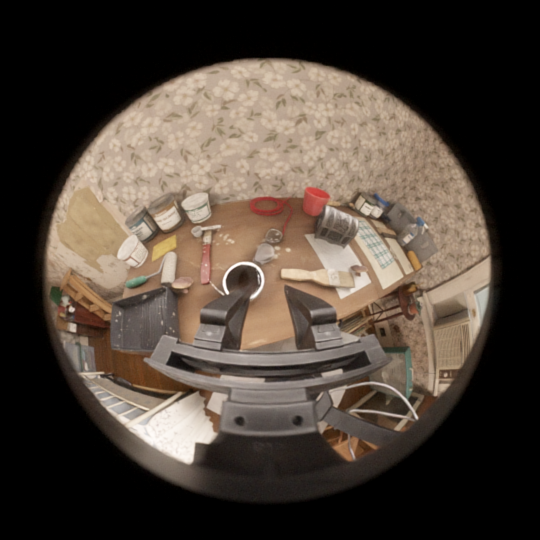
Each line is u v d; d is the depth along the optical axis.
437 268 0.328
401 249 0.451
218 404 0.256
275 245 0.343
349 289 0.301
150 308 0.215
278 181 0.422
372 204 0.420
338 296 0.290
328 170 0.376
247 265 0.256
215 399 0.263
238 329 0.101
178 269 0.289
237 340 0.098
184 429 0.284
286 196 0.507
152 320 0.202
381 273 0.342
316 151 0.289
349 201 0.564
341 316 0.268
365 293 0.301
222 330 0.068
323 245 0.360
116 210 0.209
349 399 0.683
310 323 0.071
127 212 0.258
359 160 0.296
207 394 0.679
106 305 0.506
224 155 0.265
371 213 0.512
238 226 0.368
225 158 0.278
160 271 0.264
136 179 0.176
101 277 0.414
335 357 0.052
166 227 0.323
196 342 0.059
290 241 0.354
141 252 0.270
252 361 0.053
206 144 0.203
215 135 0.183
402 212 0.410
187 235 0.344
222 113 0.113
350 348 0.054
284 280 0.298
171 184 0.284
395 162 0.226
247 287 0.130
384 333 0.888
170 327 0.192
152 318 0.202
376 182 0.401
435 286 0.357
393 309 0.804
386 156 0.219
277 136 0.229
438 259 0.308
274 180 0.415
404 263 0.399
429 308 0.389
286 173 0.389
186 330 0.227
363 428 0.072
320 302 0.084
